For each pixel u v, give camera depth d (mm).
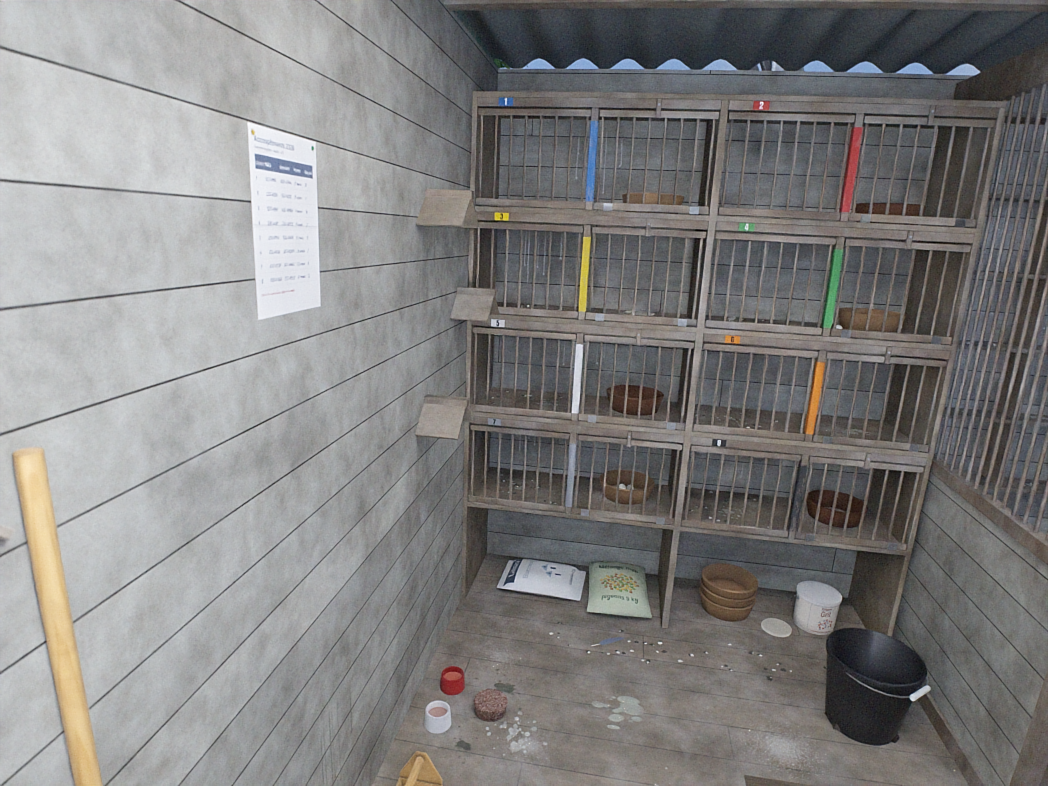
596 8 1719
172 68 757
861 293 2421
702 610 2595
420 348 1809
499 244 2626
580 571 2813
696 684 2155
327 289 1214
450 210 1688
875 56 2213
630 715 2001
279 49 979
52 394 634
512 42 2231
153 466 788
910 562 2286
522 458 2840
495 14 1979
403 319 1649
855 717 1896
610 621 2496
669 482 2684
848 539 2252
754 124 2345
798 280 2451
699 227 2087
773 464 2644
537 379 2738
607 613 2495
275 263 1024
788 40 2119
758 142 2358
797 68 2293
